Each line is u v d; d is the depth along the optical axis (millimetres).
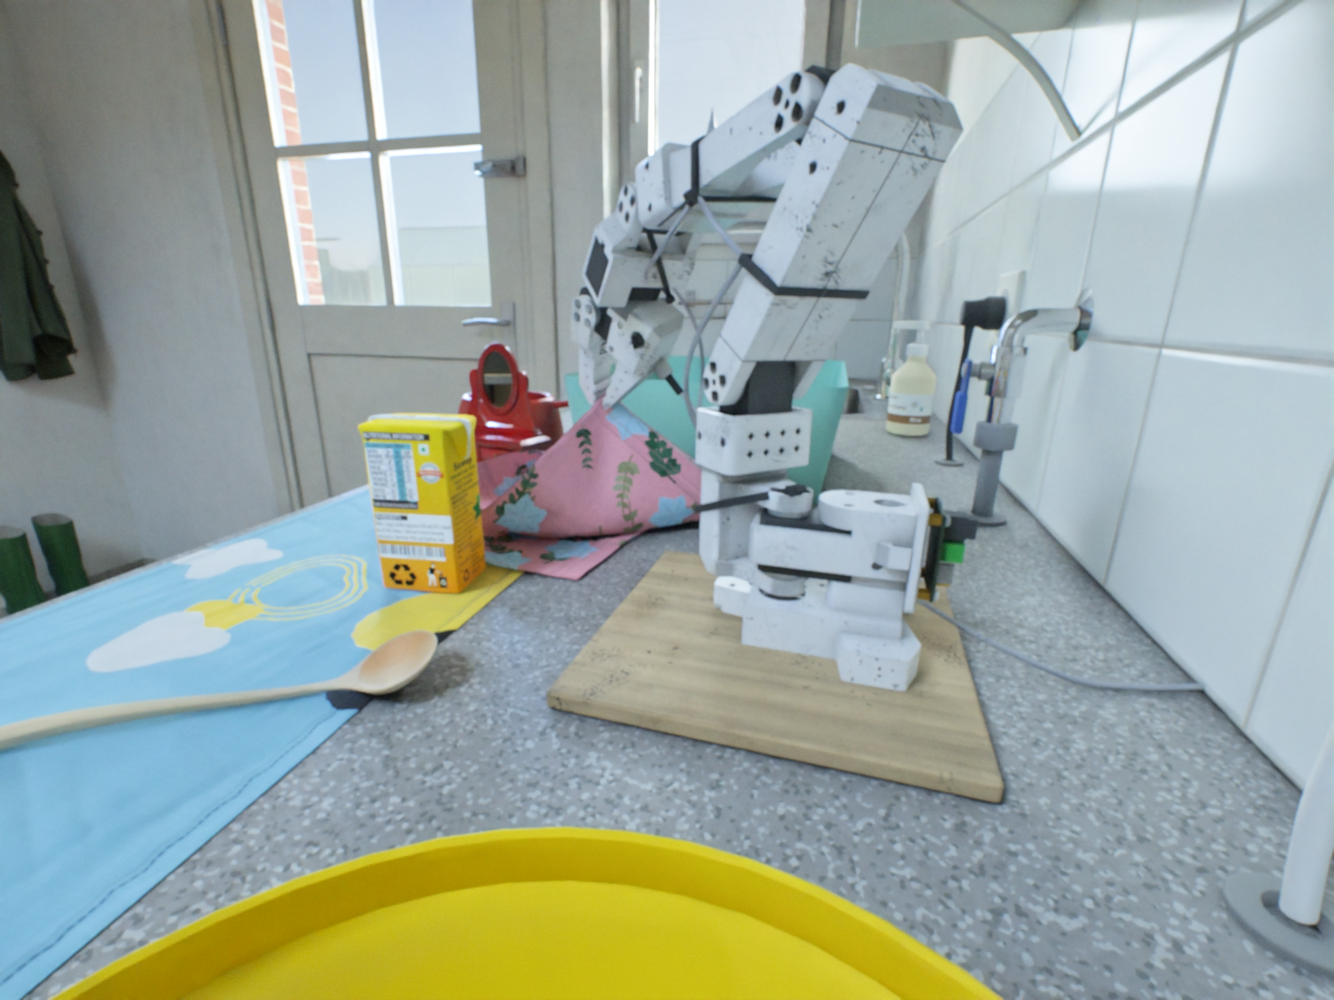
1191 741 259
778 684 279
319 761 242
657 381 553
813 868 198
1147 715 276
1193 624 303
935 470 705
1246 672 264
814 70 239
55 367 2176
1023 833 212
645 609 348
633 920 96
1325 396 235
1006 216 727
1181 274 343
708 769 240
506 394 568
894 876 195
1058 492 491
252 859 199
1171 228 358
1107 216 447
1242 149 299
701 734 254
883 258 269
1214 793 231
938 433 925
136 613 355
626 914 97
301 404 2186
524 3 1607
